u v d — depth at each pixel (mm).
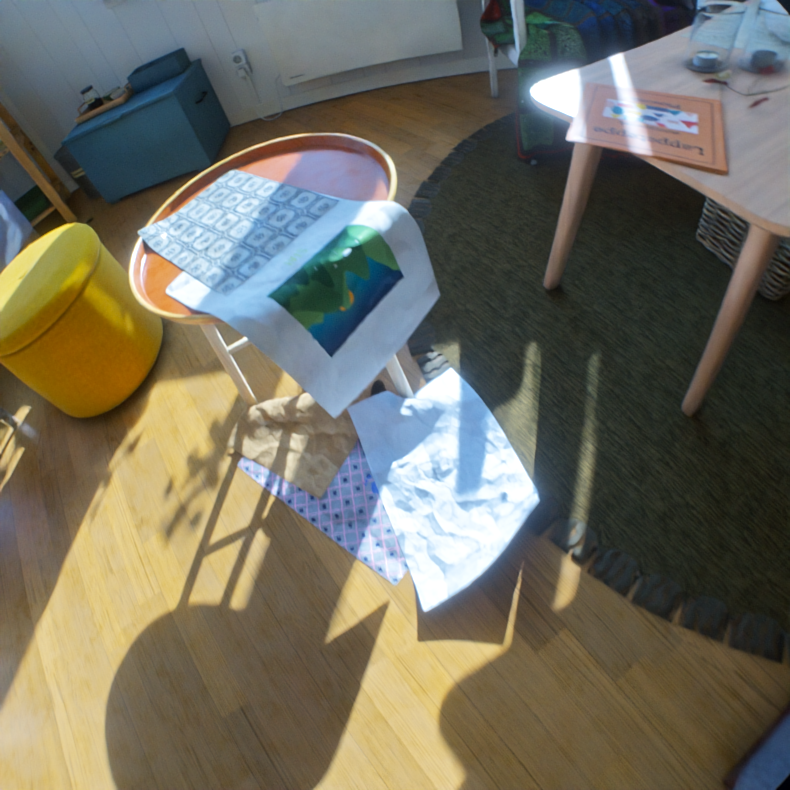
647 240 1041
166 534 941
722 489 698
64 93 1758
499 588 734
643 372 864
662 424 797
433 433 908
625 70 631
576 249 1078
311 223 655
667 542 686
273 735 677
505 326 1007
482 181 1306
